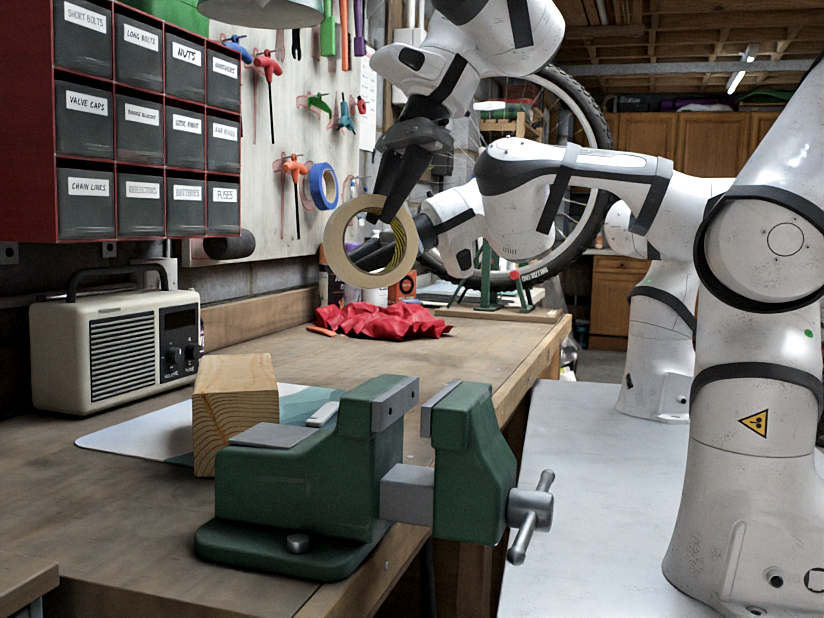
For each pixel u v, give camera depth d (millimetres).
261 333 1662
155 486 754
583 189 6988
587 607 677
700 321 740
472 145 3115
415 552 870
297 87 1714
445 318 2045
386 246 1057
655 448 1159
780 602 668
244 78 1491
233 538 605
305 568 569
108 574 570
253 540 602
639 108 6795
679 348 1324
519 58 869
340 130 1963
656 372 1321
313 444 631
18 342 1041
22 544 615
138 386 1056
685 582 709
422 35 2354
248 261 1633
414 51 888
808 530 659
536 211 1045
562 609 673
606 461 1090
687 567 711
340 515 601
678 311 1308
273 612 524
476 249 3370
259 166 1571
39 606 525
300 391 1160
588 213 2027
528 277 2082
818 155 608
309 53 1761
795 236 575
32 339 985
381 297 2116
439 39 912
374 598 626
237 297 1599
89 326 967
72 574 568
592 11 3704
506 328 1894
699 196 967
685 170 6718
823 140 614
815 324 705
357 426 579
